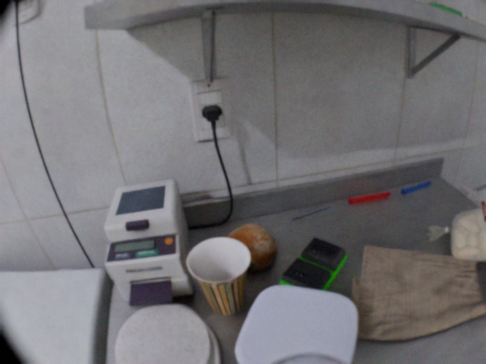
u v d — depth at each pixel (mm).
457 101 675
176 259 389
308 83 545
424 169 720
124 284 391
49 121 426
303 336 302
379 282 437
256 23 462
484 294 370
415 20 361
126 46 416
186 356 305
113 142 492
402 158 711
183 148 542
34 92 386
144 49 430
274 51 497
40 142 436
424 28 487
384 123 640
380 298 410
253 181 620
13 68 342
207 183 593
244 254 398
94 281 470
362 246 533
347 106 593
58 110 424
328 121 598
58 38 359
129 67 437
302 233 579
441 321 339
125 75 441
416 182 733
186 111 508
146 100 476
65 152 466
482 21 563
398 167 690
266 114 555
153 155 530
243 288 390
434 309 371
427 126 684
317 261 475
